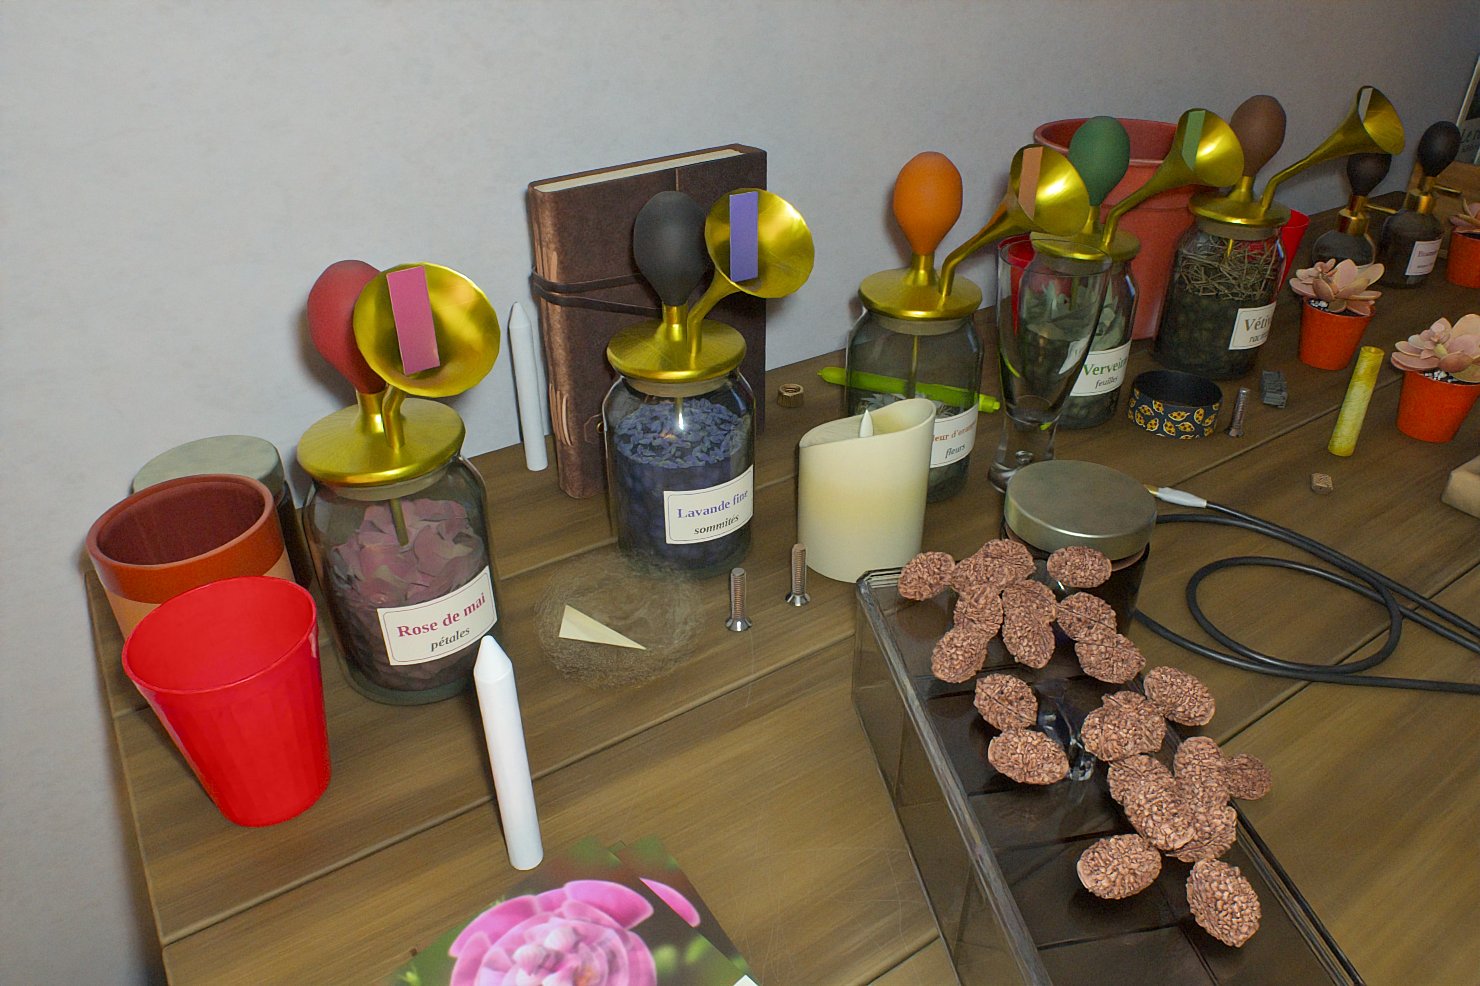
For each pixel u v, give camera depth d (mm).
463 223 680
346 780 469
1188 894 315
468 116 651
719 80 739
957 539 634
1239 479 693
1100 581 459
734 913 409
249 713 404
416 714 505
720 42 726
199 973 385
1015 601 439
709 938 373
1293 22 1088
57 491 609
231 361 634
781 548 626
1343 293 810
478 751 484
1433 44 1272
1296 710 504
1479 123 1068
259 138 589
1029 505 509
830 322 901
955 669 407
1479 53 1351
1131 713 356
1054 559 463
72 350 581
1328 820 445
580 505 668
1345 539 631
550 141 688
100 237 564
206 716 397
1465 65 1343
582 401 641
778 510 662
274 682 404
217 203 591
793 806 456
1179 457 719
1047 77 919
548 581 598
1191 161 629
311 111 598
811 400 795
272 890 418
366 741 490
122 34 529
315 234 630
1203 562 611
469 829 445
